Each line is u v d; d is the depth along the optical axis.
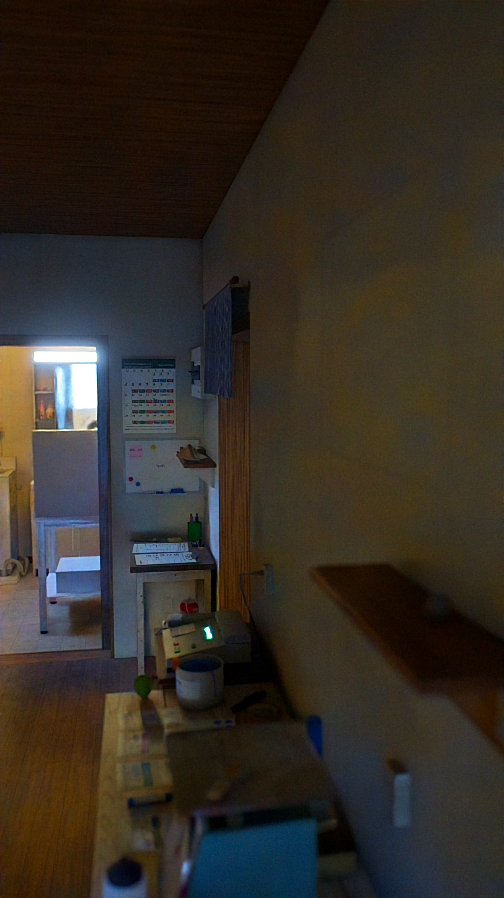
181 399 4.252
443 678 0.728
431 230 1.039
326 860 1.326
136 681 2.069
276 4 1.544
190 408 4.266
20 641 4.607
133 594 4.315
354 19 1.370
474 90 0.905
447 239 0.988
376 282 1.273
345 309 1.457
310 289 1.733
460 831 0.978
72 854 2.557
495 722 0.841
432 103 1.029
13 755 3.224
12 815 2.784
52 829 2.698
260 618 2.488
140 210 3.467
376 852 1.323
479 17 0.889
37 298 4.066
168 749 1.266
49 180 2.934
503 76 0.835
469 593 0.941
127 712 1.988
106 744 1.817
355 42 1.366
